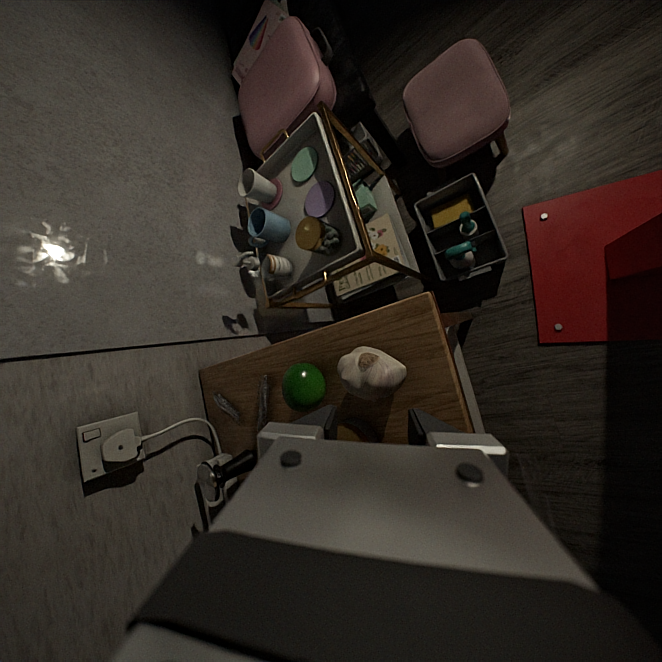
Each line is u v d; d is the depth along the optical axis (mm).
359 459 64
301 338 342
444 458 62
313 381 284
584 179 635
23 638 267
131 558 368
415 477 55
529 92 696
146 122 606
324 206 566
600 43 591
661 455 562
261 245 669
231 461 394
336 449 69
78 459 358
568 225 656
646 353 577
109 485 377
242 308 694
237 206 789
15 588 275
